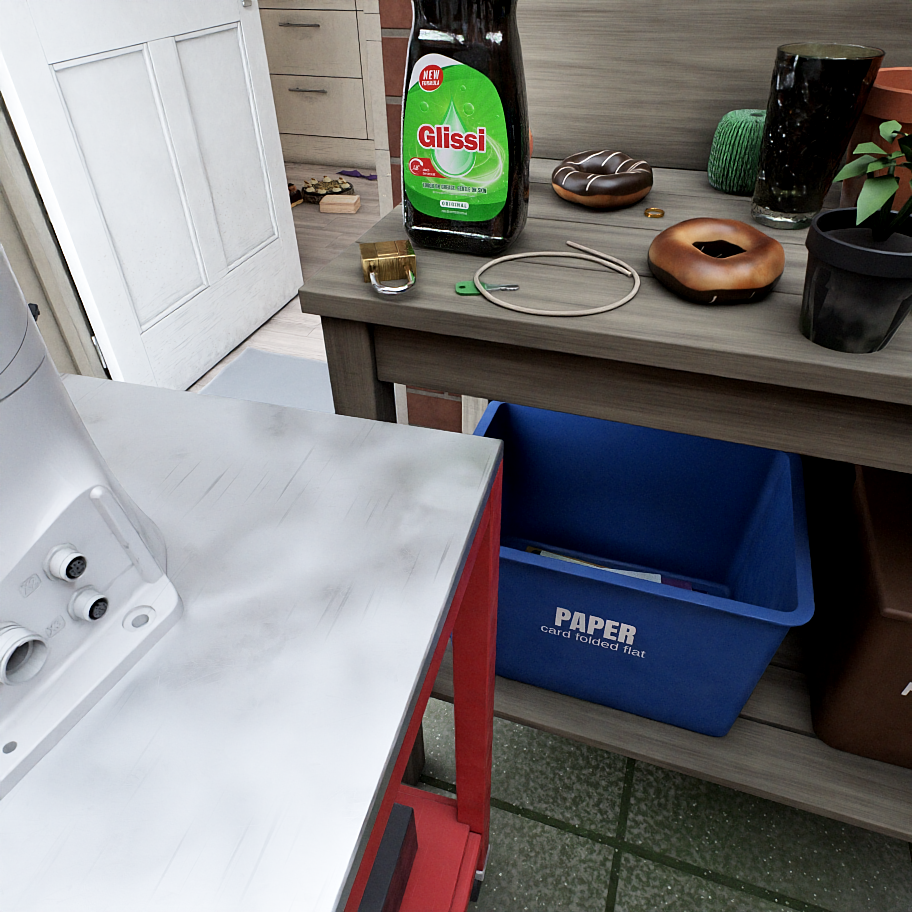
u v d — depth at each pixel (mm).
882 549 740
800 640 986
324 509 439
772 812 1046
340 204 3145
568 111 799
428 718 1177
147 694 336
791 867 986
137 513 390
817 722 862
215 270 2013
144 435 505
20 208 1428
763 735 875
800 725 885
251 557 407
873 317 444
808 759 850
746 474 938
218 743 316
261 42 2012
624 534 1067
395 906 732
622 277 568
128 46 1571
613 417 558
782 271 529
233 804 294
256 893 267
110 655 343
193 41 1771
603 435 978
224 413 525
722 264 510
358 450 486
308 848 280
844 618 814
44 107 1398
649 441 959
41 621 321
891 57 675
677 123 770
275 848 280
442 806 845
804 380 467
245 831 285
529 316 517
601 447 991
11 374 292
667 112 766
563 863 993
